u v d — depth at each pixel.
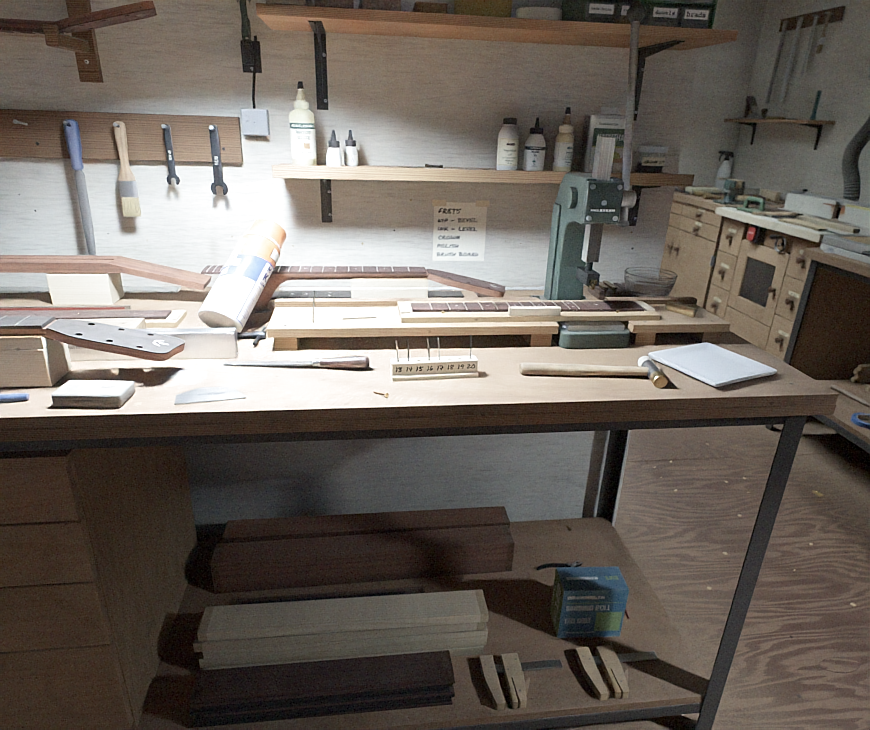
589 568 1.472
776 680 1.527
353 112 1.397
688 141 4.061
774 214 2.930
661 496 2.265
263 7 1.108
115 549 1.125
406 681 1.241
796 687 1.510
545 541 1.789
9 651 1.079
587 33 1.205
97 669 1.115
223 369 1.024
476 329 1.139
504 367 1.073
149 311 1.243
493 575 1.648
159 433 0.883
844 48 3.198
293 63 1.342
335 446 1.734
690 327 1.196
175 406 0.892
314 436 0.949
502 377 1.031
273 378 0.996
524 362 1.098
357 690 1.228
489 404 0.935
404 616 1.349
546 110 1.450
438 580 1.624
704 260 3.533
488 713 1.266
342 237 1.505
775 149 3.737
